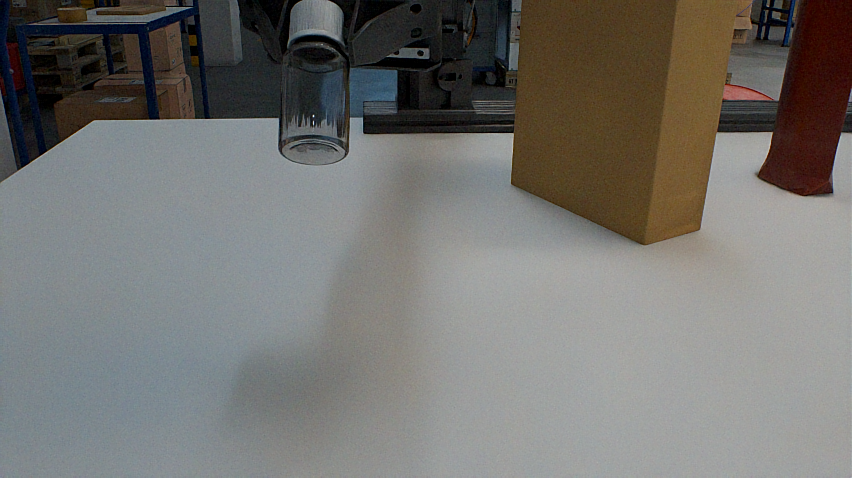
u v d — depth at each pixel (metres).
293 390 0.433
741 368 0.461
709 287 0.571
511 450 0.385
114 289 0.554
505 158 0.905
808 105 0.757
